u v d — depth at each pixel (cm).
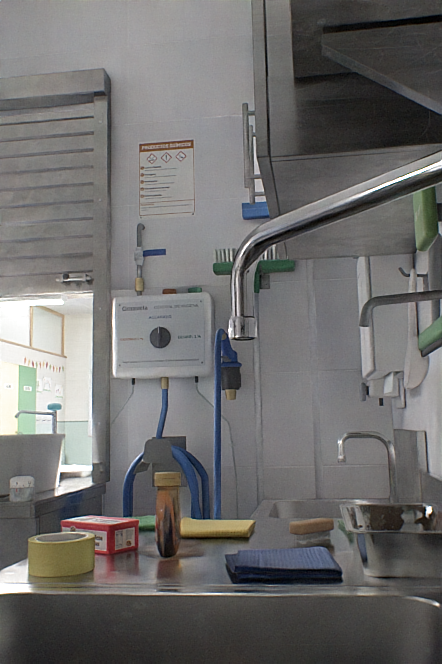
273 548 112.7
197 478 221.5
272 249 229.2
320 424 218.5
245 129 124.0
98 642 84.4
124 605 84.8
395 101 94.2
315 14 80.9
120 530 113.3
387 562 89.4
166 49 245.7
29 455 182.6
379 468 214.0
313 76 96.4
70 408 1023.4
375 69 82.5
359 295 179.3
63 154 241.1
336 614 81.1
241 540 121.2
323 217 51.5
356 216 123.8
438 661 75.6
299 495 216.2
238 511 218.1
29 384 790.4
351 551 108.4
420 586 84.7
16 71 253.0
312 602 81.8
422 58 81.8
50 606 86.1
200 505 220.1
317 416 212.2
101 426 223.4
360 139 94.1
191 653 82.6
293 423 219.7
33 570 95.9
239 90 239.3
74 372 1030.8
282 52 97.6
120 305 221.1
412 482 159.8
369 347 155.5
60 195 238.9
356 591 82.9
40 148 242.7
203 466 221.8
